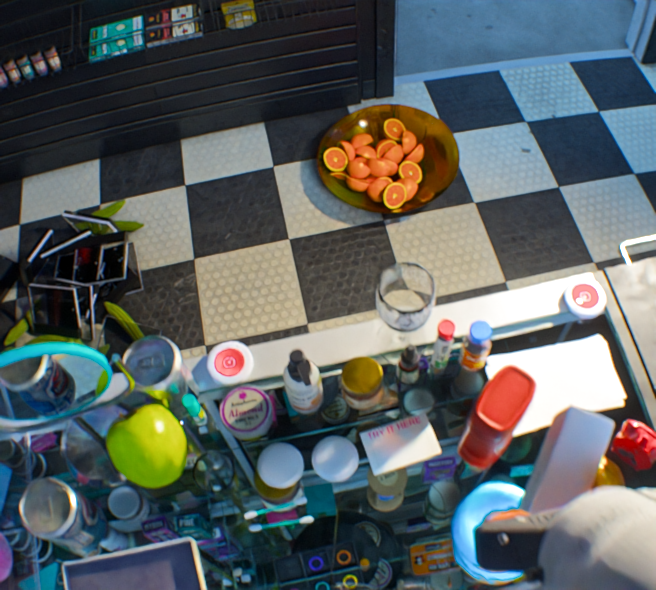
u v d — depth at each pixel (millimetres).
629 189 2163
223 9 1841
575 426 538
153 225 2184
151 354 776
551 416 824
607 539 313
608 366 850
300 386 783
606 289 911
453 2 2675
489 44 2535
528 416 826
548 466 530
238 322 1996
